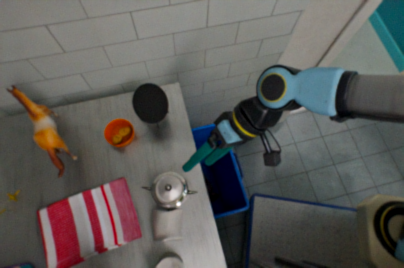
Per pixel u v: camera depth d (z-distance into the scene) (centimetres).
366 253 64.3
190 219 68.9
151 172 72.8
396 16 189.7
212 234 67.8
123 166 73.1
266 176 165.1
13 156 72.9
